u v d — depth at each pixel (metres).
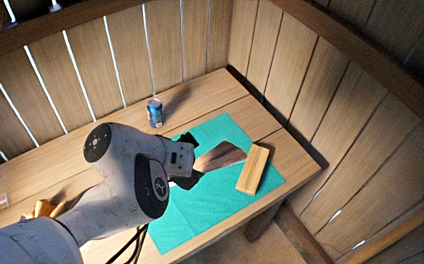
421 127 0.713
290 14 0.942
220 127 1.220
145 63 1.256
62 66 1.050
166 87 1.431
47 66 1.014
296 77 1.115
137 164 0.478
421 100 0.648
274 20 1.080
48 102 1.129
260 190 1.047
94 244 0.936
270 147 1.160
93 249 0.926
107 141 0.461
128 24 1.074
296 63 1.081
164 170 0.514
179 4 1.124
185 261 1.716
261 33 1.184
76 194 1.046
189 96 1.328
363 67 0.776
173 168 0.563
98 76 1.174
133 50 1.174
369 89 0.832
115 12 0.956
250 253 1.736
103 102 1.288
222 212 1.000
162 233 0.960
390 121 0.804
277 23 1.074
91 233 0.486
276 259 1.707
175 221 0.984
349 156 1.025
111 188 0.467
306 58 1.023
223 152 0.723
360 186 1.027
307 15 0.878
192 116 1.259
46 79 1.049
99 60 1.122
